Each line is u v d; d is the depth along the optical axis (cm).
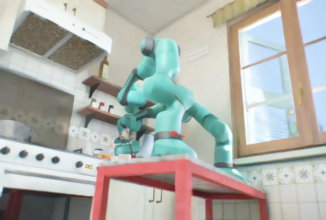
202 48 247.0
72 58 207.1
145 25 297.1
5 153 120.4
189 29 268.9
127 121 183.6
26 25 173.6
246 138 194.0
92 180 150.2
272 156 167.1
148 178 128.4
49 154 137.3
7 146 121.5
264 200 164.6
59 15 175.6
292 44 187.8
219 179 109.3
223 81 220.3
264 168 175.4
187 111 187.0
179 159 89.1
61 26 175.0
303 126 167.1
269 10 211.3
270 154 168.5
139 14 281.7
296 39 187.3
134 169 97.8
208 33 248.5
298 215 154.0
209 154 209.4
